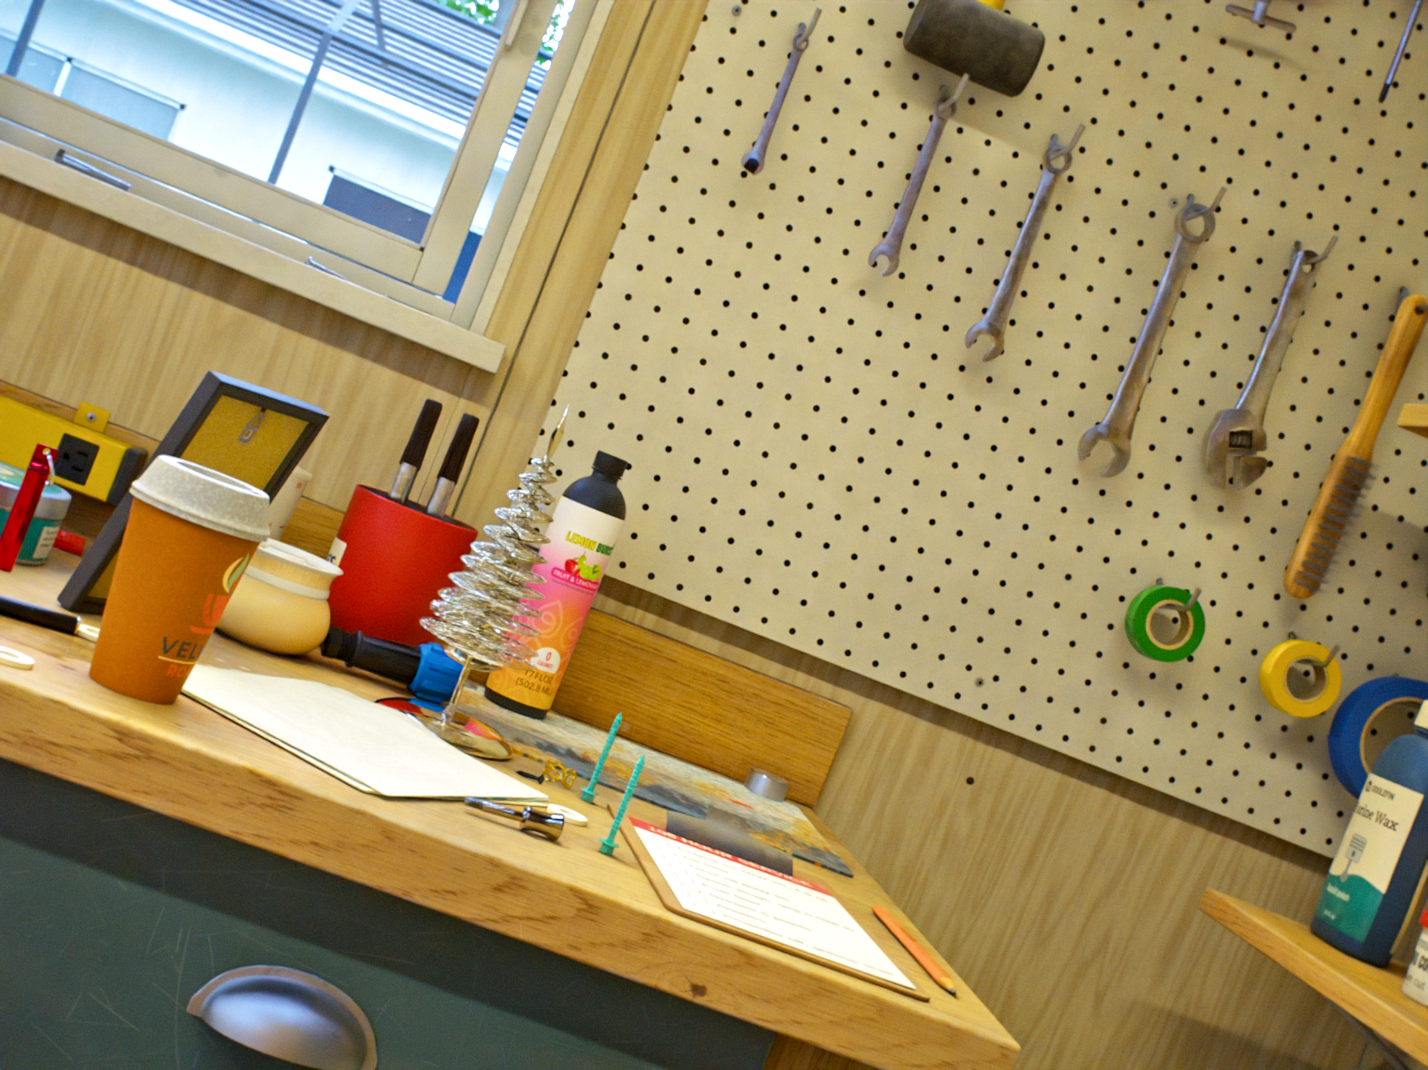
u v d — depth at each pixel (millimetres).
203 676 1138
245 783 984
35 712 968
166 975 1021
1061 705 1642
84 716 971
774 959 1029
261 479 1283
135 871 1014
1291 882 1708
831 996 1034
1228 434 1593
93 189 1490
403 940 1036
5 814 1003
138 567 1025
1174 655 1594
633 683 1597
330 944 1031
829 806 1648
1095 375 1622
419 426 1464
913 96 1583
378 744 1146
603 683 1593
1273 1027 1717
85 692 1004
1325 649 1614
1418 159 1644
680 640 1619
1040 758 1669
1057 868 1679
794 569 1602
